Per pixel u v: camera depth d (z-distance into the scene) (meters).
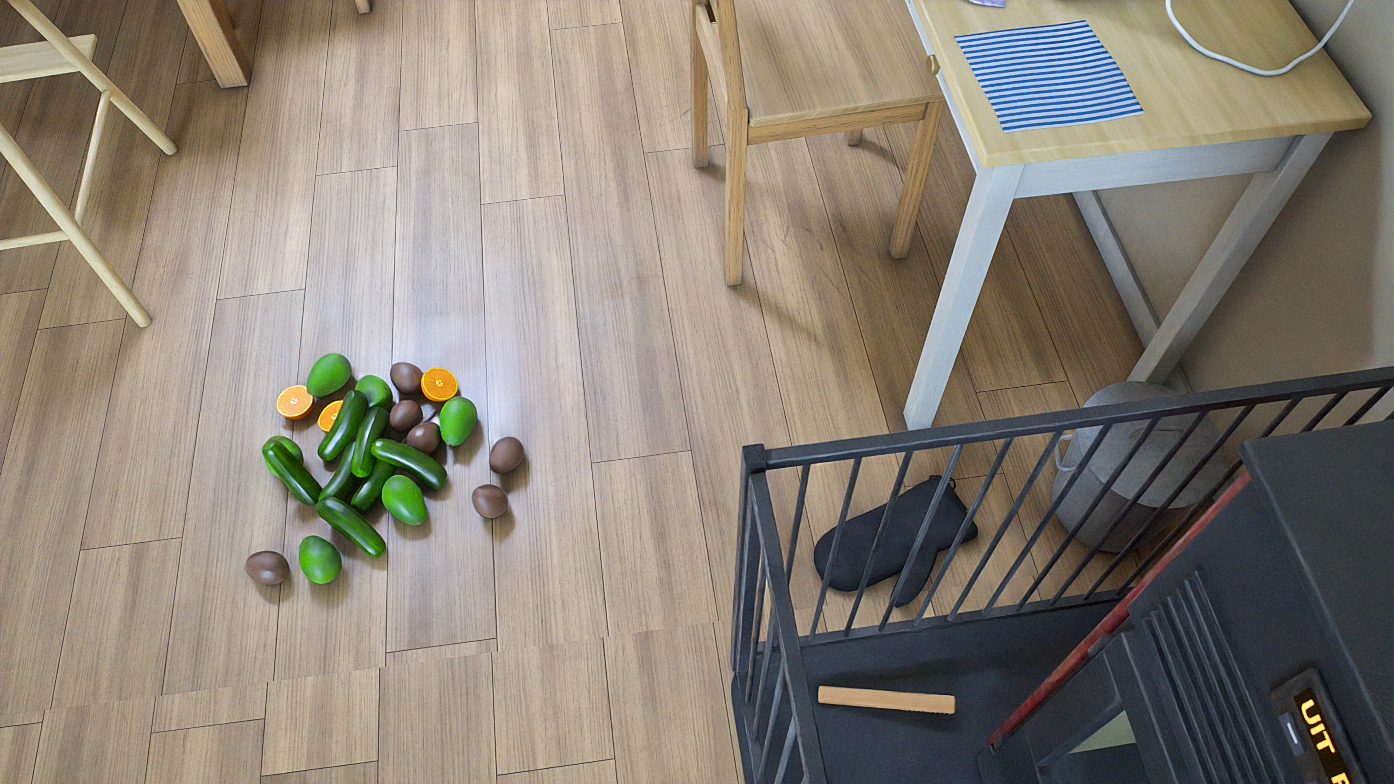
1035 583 1.544
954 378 1.980
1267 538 0.750
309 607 1.744
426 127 2.384
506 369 2.007
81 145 2.376
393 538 1.812
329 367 1.937
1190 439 1.607
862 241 2.173
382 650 1.701
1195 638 0.855
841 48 1.819
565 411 1.952
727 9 1.532
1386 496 0.727
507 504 1.823
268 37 2.577
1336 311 1.459
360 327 2.068
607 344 2.036
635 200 2.246
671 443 1.910
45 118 2.431
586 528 1.818
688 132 2.360
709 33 1.878
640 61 2.499
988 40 1.400
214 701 1.656
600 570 1.774
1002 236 2.175
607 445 1.910
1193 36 1.403
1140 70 1.365
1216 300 1.679
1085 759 1.301
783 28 1.851
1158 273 1.941
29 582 1.774
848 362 2.004
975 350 2.015
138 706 1.652
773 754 1.598
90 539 1.818
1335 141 1.414
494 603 1.744
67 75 2.516
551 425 1.936
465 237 2.195
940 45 1.397
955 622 1.633
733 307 2.082
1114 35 1.405
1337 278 1.448
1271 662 0.762
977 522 1.813
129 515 1.844
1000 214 1.411
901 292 2.097
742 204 1.907
